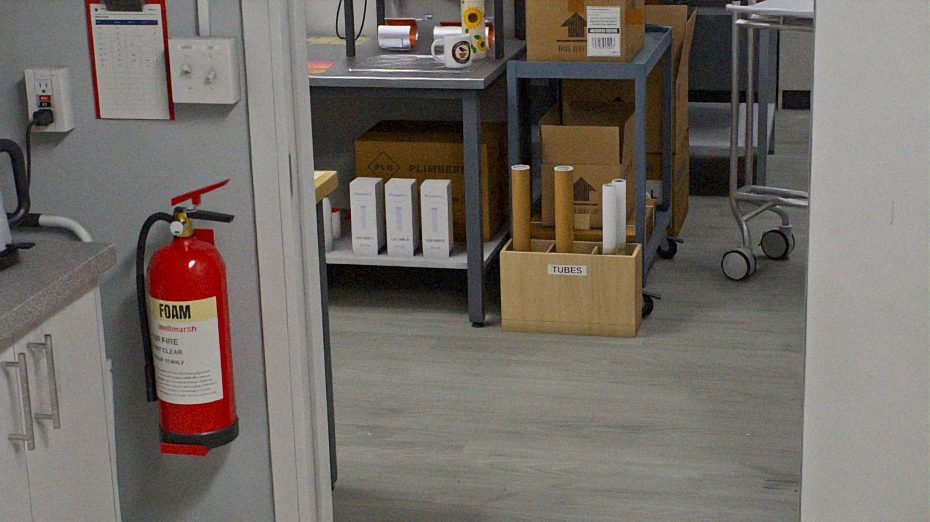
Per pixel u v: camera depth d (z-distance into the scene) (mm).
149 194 3296
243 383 3366
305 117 3285
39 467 2969
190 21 3176
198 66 3149
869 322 2960
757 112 7361
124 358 3411
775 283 5807
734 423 4629
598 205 5509
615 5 5244
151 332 3380
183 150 3254
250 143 3219
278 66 3150
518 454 4466
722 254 5872
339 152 6165
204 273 3158
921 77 2814
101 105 3260
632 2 5352
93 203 3328
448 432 4623
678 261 6084
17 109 3308
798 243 6259
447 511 4145
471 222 5349
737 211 5880
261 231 3252
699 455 4428
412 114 6063
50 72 3220
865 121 2867
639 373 5015
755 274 5911
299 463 3375
